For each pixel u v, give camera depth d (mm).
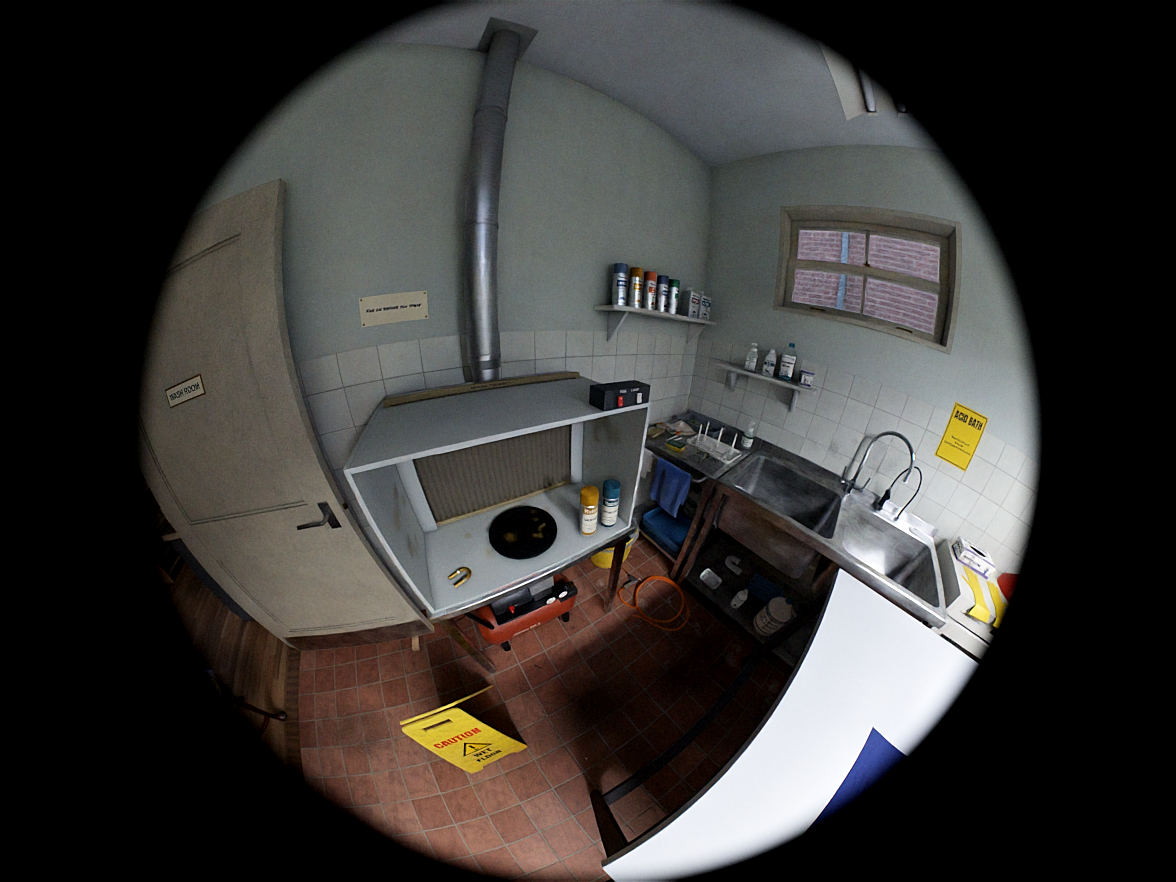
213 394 241
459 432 477
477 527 864
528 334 956
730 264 1248
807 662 339
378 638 837
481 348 741
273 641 509
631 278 1023
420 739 325
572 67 401
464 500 892
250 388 329
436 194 541
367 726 433
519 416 568
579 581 1473
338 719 385
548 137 608
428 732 346
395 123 317
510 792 368
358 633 762
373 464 350
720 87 397
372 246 508
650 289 1081
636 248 1058
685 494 1178
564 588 1033
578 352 1123
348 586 688
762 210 945
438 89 304
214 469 275
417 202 521
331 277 468
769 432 1323
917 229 348
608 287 1069
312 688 442
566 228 844
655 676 915
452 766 419
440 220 594
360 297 555
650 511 1733
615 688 868
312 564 575
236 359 275
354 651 752
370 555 698
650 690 848
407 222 537
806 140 499
